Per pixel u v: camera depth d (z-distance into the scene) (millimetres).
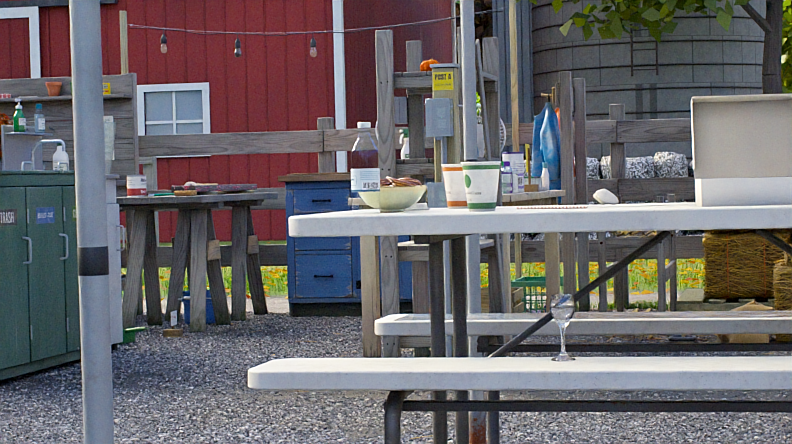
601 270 9044
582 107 10612
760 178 3824
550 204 9516
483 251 7636
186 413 6369
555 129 9974
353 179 3972
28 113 11418
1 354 7350
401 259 7178
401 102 7719
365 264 7988
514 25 10882
